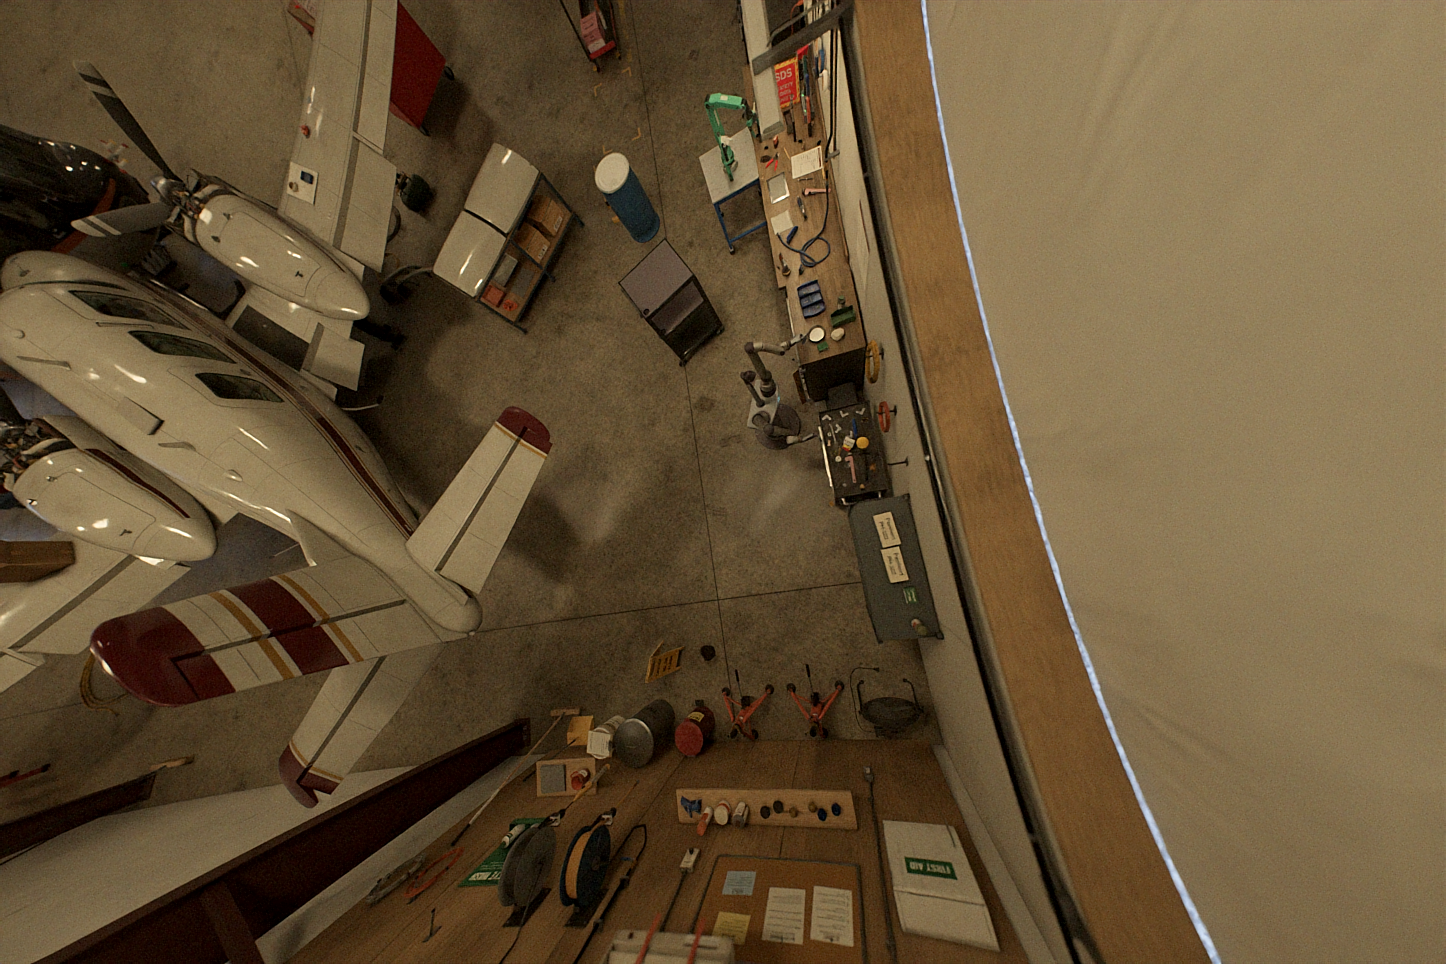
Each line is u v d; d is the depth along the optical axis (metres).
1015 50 1.340
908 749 3.579
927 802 2.910
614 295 5.306
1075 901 1.512
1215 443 0.888
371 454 4.631
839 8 2.131
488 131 6.248
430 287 6.294
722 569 4.448
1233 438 0.856
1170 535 1.030
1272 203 0.750
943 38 1.798
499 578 5.323
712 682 4.337
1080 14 1.102
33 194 6.263
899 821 2.766
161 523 5.155
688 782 3.583
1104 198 1.050
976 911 2.025
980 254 1.680
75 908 4.365
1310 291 0.725
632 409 5.029
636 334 5.138
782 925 2.185
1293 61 0.737
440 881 3.064
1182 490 0.978
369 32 4.880
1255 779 1.015
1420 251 0.637
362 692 3.750
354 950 2.730
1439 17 0.623
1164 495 1.025
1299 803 0.944
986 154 1.549
